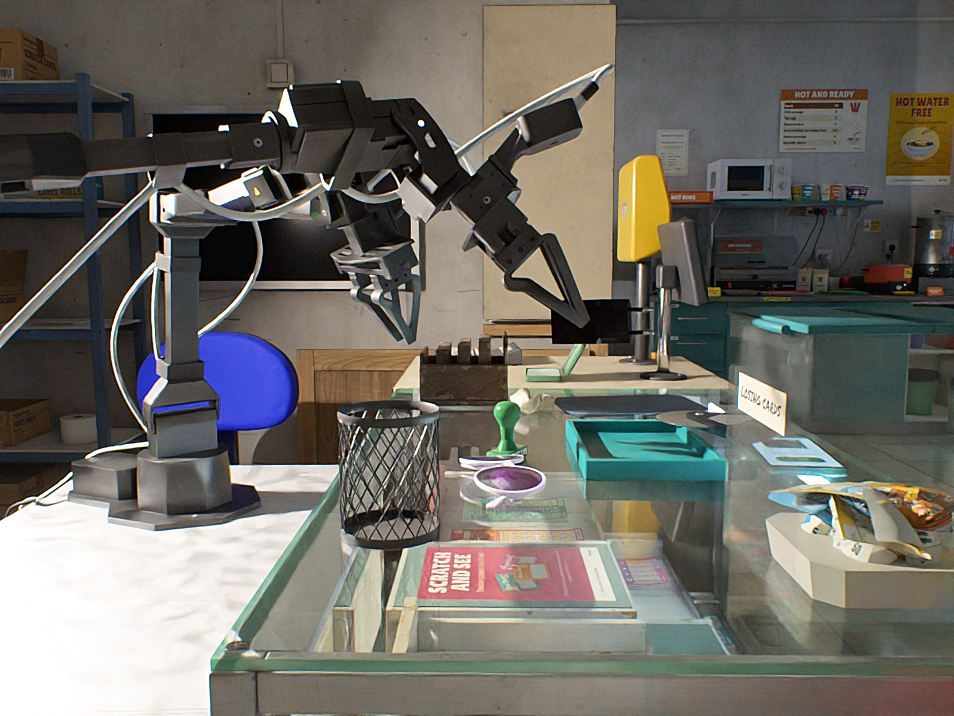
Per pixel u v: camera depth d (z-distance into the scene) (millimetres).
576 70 2648
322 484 1307
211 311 2813
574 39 2638
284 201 2724
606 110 2659
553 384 1365
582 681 437
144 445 1243
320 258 2746
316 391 2771
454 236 2765
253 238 2742
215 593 887
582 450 821
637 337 1627
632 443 912
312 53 2699
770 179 5076
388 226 886
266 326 2816
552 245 631
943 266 5234
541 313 2728
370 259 837
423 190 639
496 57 2648
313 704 442
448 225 2761
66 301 2818
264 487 1291
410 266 838
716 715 438
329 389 2769
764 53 5351
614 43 2637
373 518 669
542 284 2718
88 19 2699
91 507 1190
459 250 2771
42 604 860
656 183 1514
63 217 2757
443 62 2695
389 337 2812
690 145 5433
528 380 1388
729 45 5349
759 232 5496
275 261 2750
